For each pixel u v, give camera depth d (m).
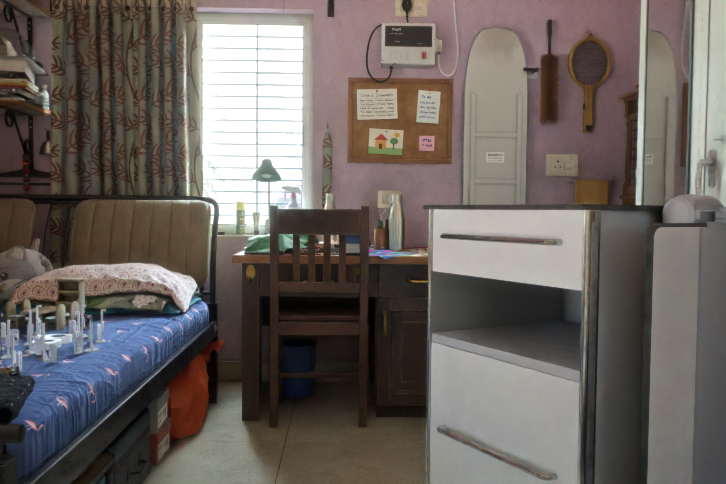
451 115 3.459
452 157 3.485
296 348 3.176
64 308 2.304
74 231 3.075
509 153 3.441
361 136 3.456
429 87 3.455
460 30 3.459
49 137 3.421
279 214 2.689
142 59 3.270
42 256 2.918
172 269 3.056
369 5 3.440
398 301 2.839
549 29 3.430
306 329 2.766
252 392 2.837
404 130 3.461
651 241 1.040
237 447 2.521
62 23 3.315
